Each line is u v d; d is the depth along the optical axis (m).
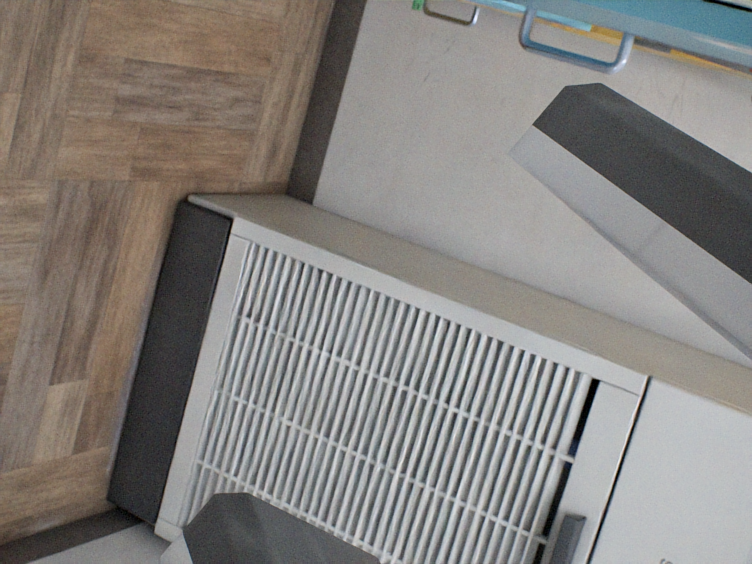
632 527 1.736
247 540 0.102
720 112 1.955
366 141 2.249
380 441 1.925
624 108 0.097
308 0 2.187
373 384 1.922
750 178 0.084
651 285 2.022
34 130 1.739
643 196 0.088
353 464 1.952
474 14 2.053
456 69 2.159
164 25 1.893
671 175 0.087
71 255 1.891
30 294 1.844
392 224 2.234
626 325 2.003
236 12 2.029
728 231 0.080
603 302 2.061
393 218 2.232
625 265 2.040
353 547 0.116
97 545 2.069
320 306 1.957
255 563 0.100
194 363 2.071
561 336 1.803
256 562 0.100
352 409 1.938
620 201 0.090
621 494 1.740
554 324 1.867
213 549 0.103
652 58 1.999
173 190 2.046
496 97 2.127
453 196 2.175
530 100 2.099
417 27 2.188
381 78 2.227
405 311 1.889
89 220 1.898
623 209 0.089
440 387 1.871
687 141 0.090
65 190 1.832
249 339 2.019
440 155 2.182
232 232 2.018
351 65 2.254
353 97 2.256
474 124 2.149
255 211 2.089
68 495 2.085
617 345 1.844
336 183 2.283
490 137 2.137
